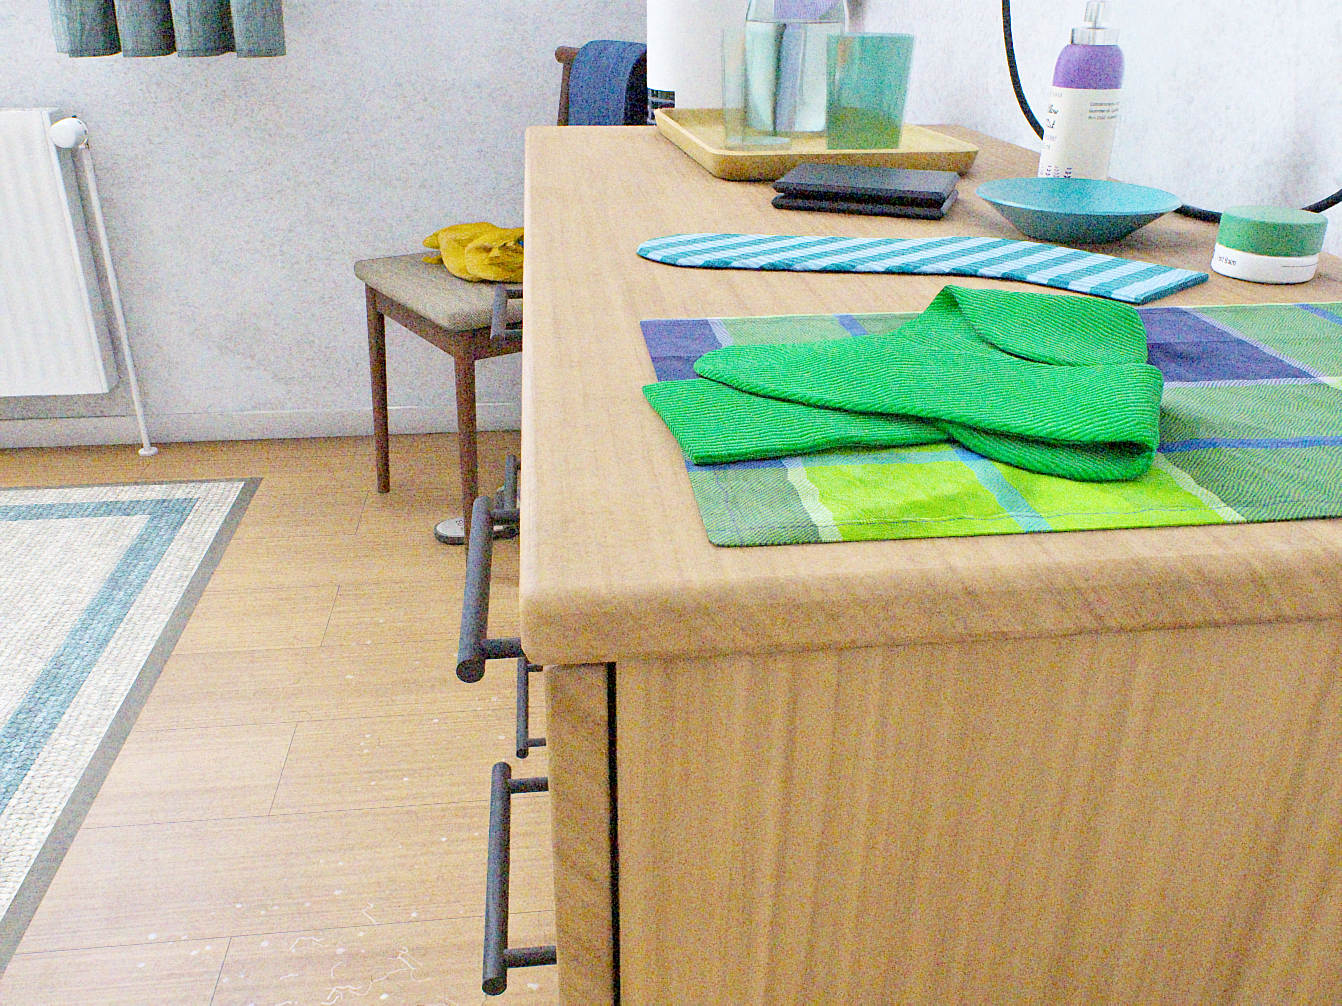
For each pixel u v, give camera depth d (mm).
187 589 1845
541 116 2245
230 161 2212
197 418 2414
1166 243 638
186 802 1379
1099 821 333
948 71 1226
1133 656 308
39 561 1927
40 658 1655
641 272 565
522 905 1231
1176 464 344
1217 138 748
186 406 2412
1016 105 1057
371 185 2263
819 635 283
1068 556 290
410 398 2463
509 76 2206
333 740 1492
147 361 2361
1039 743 317
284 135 2204
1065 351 427
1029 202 689
